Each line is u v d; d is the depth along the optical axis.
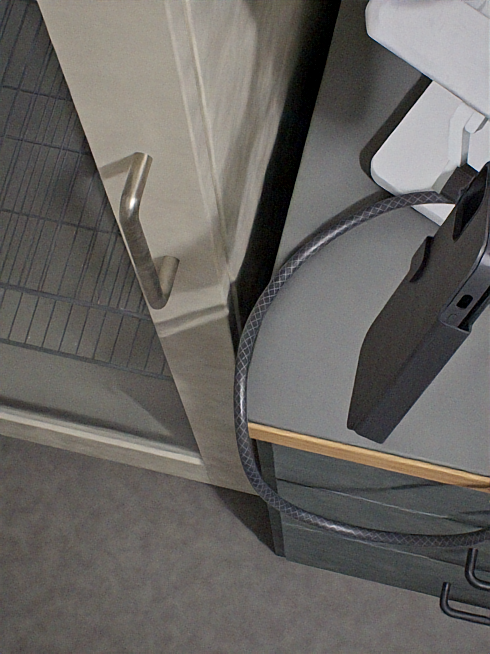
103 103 0.734
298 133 1.249
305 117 1.279
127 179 0.782
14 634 1.814
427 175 0.997
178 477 1.870
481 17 0.636
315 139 1.031
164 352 1.201
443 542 1.007
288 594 1.815
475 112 0.655
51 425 1.694
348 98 1.041
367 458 0.969
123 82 0.704
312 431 0.962
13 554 1.847
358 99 1.040
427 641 1.789
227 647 1.797
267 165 1.078
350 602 1.809
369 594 1.811
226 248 0.965
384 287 0.992
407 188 0.994
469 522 1.186
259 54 0.908
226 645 1.798
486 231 0.610
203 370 1.227
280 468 1.164
